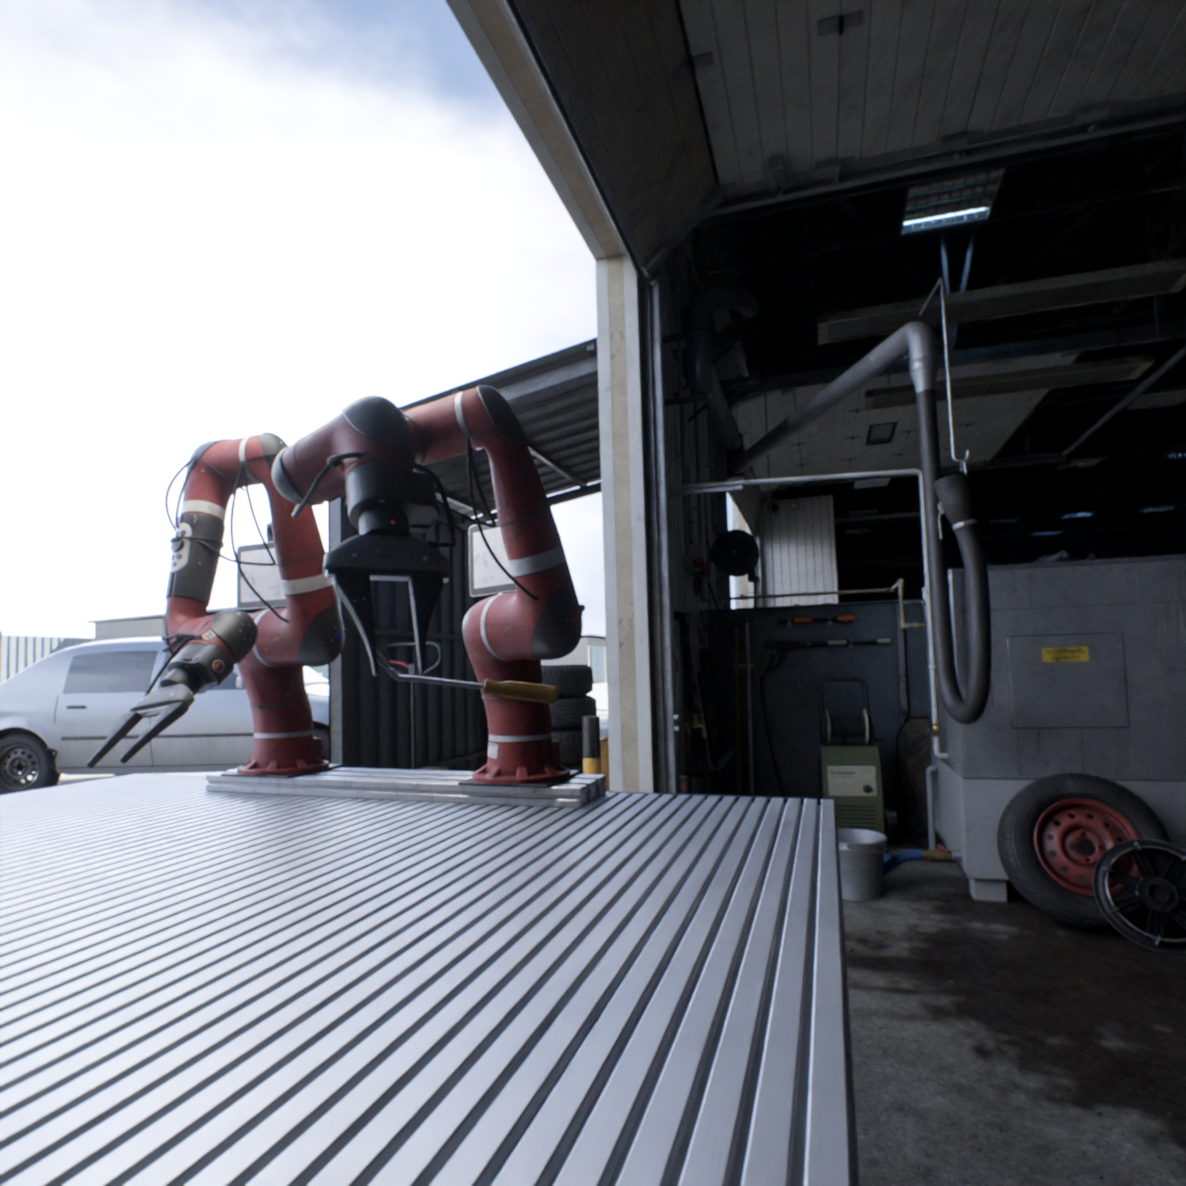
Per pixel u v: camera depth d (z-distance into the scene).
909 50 2.530
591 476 5.862
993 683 2.981
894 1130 1.541
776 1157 0.392
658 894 0.860
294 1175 0.385
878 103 2.780
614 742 3.353
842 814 3.829
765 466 7.776
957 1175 1.393
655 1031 0.536
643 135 2.703
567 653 1.352
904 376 5.550
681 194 3.134
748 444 6.910
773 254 5.566
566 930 0.749
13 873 1.007
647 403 3.472
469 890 0.894
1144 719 2.803
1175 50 2.524
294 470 0.905
